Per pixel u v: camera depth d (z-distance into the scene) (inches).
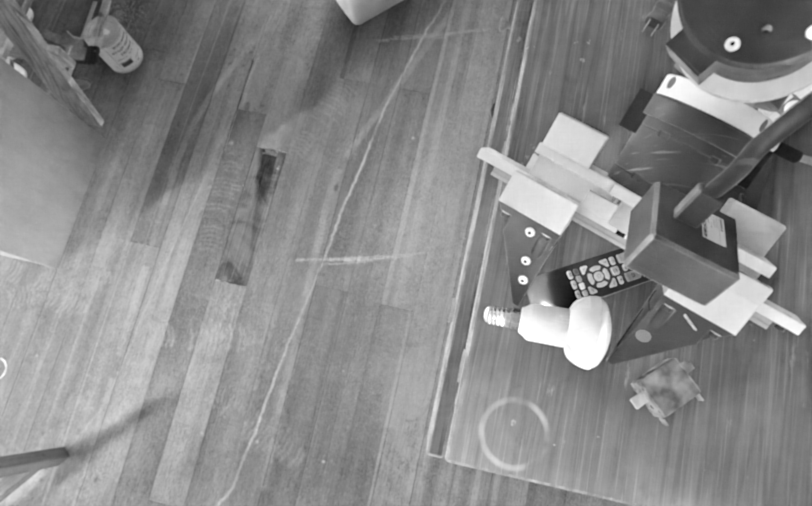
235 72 62.19
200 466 51.90
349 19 63.22
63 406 53.84
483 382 24.21
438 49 61.74
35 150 51.29
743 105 10.20
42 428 53.40
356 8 59.83
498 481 50.46
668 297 11.76
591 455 23.27
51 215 54.99
